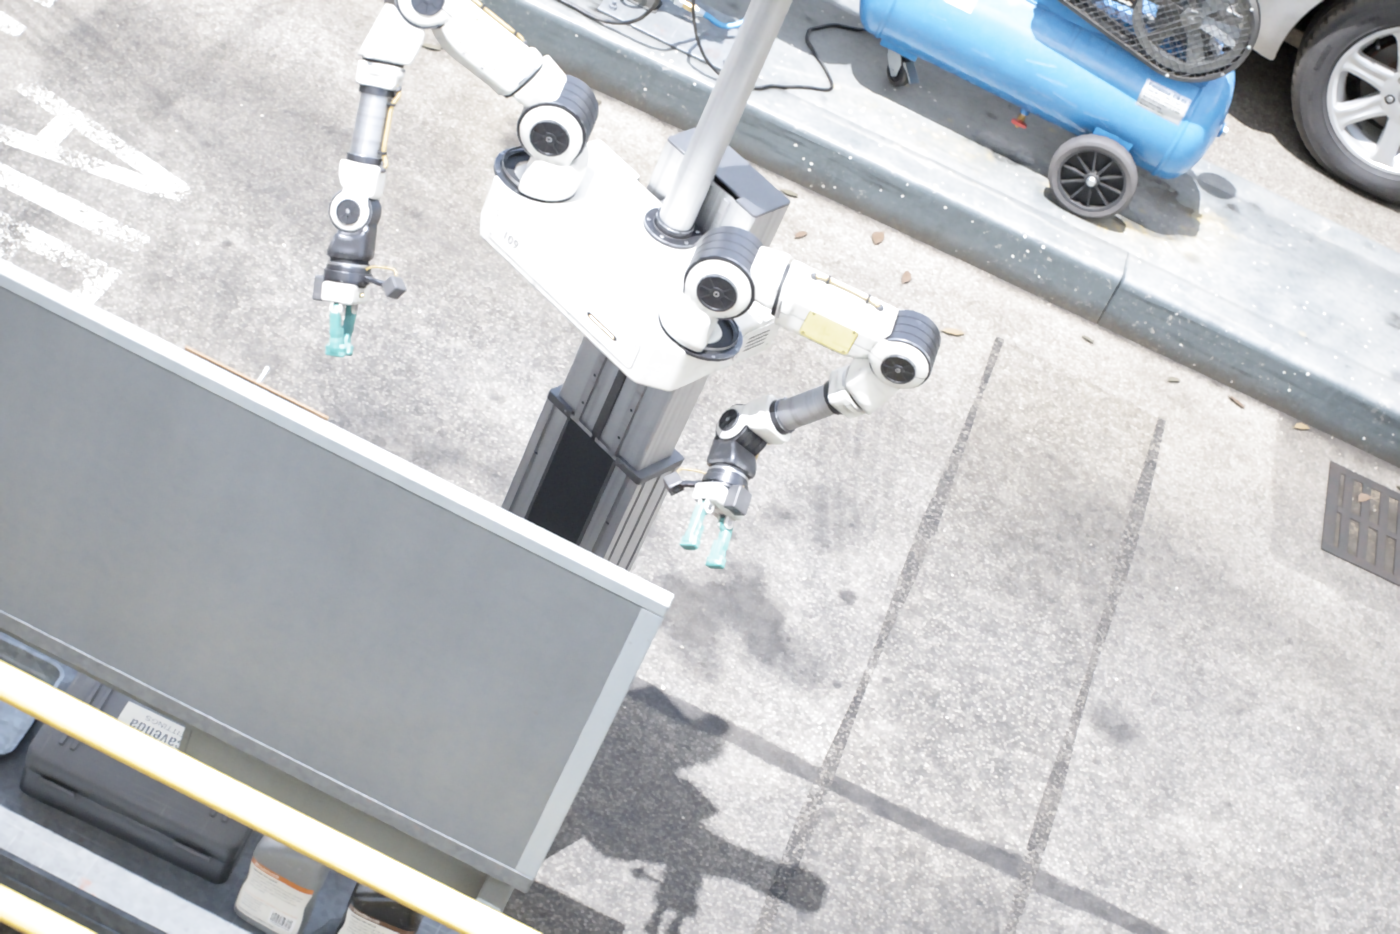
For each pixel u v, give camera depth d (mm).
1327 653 6012
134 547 3470
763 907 4881
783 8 3652
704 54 6493
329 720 3547
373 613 3410
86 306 3275
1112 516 6091
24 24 5998
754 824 5025
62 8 6090
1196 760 5593
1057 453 6190
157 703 3627
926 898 5038
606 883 4795
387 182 6043
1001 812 5275
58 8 6084
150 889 4066
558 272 3804
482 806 3555
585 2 6594
